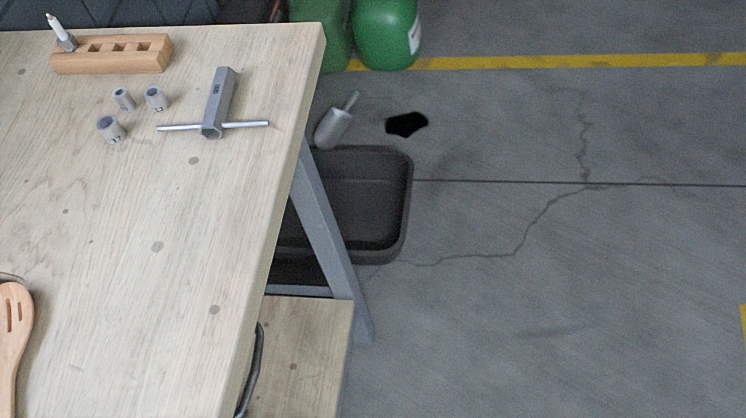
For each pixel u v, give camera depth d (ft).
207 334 2.292
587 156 6.048
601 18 6.947
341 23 6.765
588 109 6.334
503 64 6.810
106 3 5.412
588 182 5.898
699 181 5.731
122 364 2.280
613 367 4.994
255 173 2.644
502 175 6.079
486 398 5.015
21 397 2.272
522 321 5.298
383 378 5.223
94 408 2.208
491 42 7.006
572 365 5.049
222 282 2.395
